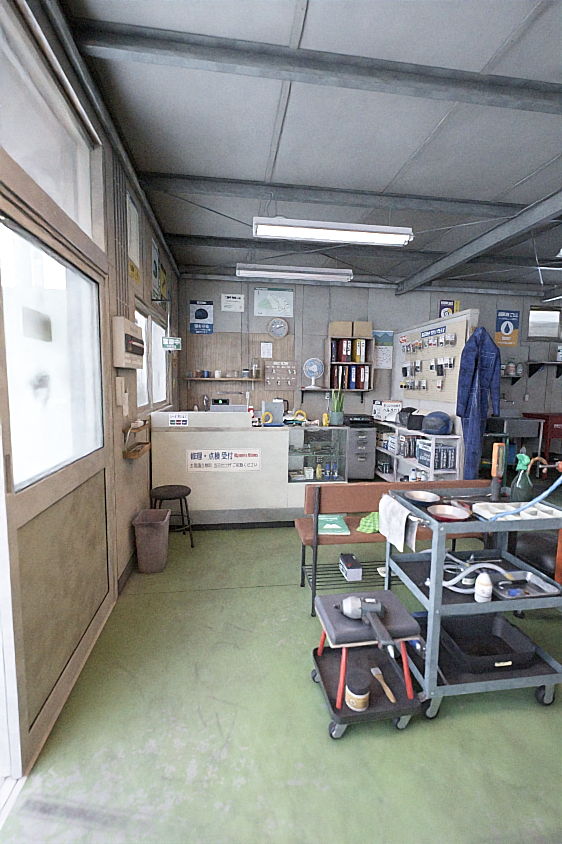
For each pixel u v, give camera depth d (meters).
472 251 3.474
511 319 5.279
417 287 5.012
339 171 2.531
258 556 2.686
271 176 2.605
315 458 4.648
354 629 1.318
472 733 1.349
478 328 3.369
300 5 1.411
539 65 1.670
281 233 2.779
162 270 3.582
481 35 1.529
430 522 1.327
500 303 5.234
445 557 1.740
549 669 1.484
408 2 1.401
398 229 2.834
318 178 2.622
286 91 1.830
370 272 4.845
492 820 1.081
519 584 1.517
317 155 2.356
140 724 1.366
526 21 1.461
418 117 2.006
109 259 1.995
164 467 3.011
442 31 1.514
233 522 3.132
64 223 1.419
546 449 4.949
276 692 1.515
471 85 1.762
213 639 1.819
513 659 1.460
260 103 1.923
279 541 2.943
